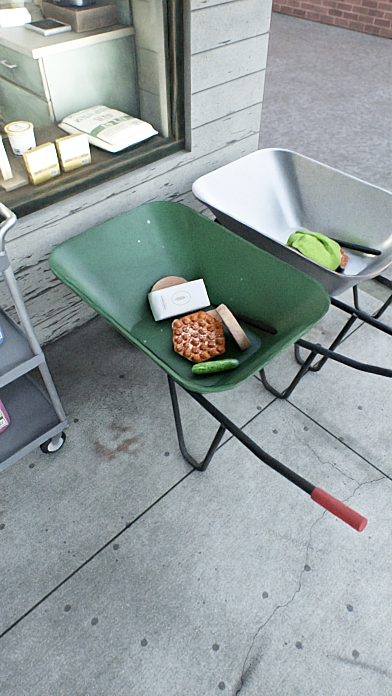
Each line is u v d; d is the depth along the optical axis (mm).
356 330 2147
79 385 1933
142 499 1598
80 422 1810
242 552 1478
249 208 2046
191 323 1622
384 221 1903
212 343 1580
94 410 1848
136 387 1925
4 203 1674
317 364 1929
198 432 1778
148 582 1419
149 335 1668
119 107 2553
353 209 1978
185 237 1821
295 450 1725
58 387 1926
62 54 2191
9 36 2228
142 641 1314
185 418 1822
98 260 1688
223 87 1985
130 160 1903
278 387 1924
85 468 1677
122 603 1380
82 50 2245
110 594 1397
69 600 1386
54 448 1695
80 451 1724
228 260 1710
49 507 1579
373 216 1928
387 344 2087
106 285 1689
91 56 2292
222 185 1996
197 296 1693
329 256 1853
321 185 2051
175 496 1605
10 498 1601
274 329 1622
